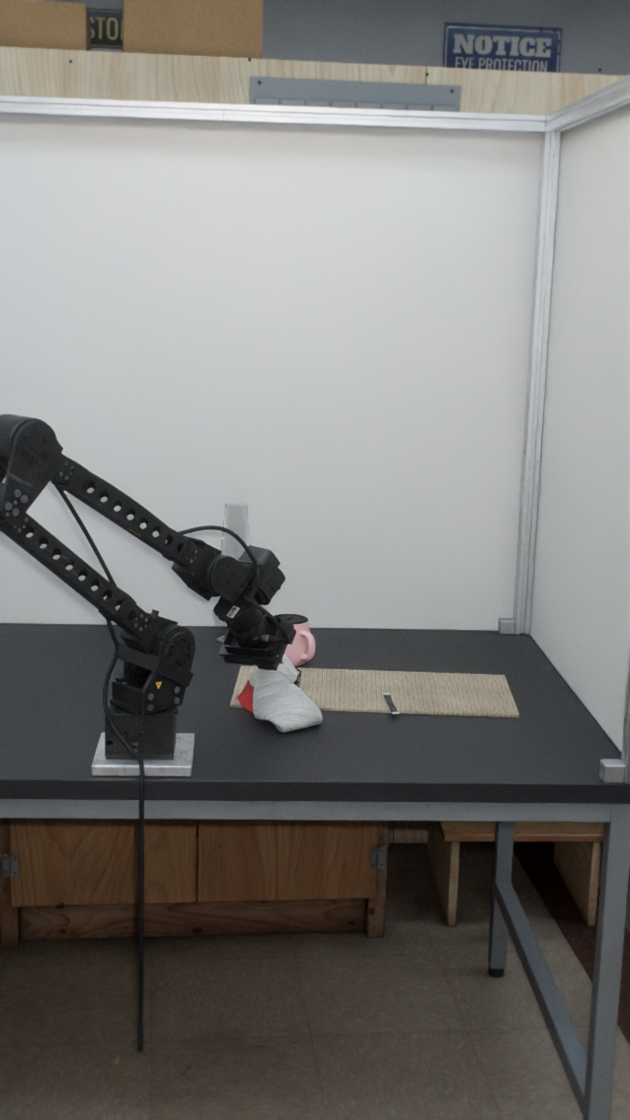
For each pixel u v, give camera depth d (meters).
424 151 2.577
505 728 2.183
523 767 2.013
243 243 2.594
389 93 3.131
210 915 3.020
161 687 1.947
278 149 2.562
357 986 2.834
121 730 1.945
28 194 2.556
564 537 2.472
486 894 3.269
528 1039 2.658
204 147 2.555
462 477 2.707
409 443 2.688
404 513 2.716
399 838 3.513
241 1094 2.455
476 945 3.021
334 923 3.057
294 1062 2.558
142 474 2.673
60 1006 2.726
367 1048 2.611
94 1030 2.645
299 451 2.680
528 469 2.680
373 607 2.752
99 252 2.584
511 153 2.586
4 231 2.567
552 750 2.089
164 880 2.934
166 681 1.952
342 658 2.545
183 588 2.724
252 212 2.583
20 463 1.717
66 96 3.058
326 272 2.613
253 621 2.079
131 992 2.786
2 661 2.464
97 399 2.639
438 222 2.605
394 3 5.672
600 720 2.208
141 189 2.564
